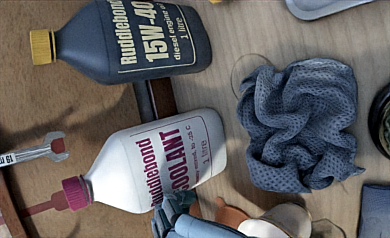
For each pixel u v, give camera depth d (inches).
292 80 7.61
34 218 9.49
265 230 9.93
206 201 16.10
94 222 11.70
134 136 9.40
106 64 8.33
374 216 6.09
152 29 9.76
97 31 8.18
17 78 9.71
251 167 8.79
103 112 12.91
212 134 12.09
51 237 9.89
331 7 5.86
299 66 7.28
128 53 8.81
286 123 7.97
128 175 8.92
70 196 7.64
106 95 13.12
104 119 12.92
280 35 8.66
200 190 16.42
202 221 6.10
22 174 9.47
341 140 6.27
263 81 8.69
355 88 6.45
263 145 9.54
